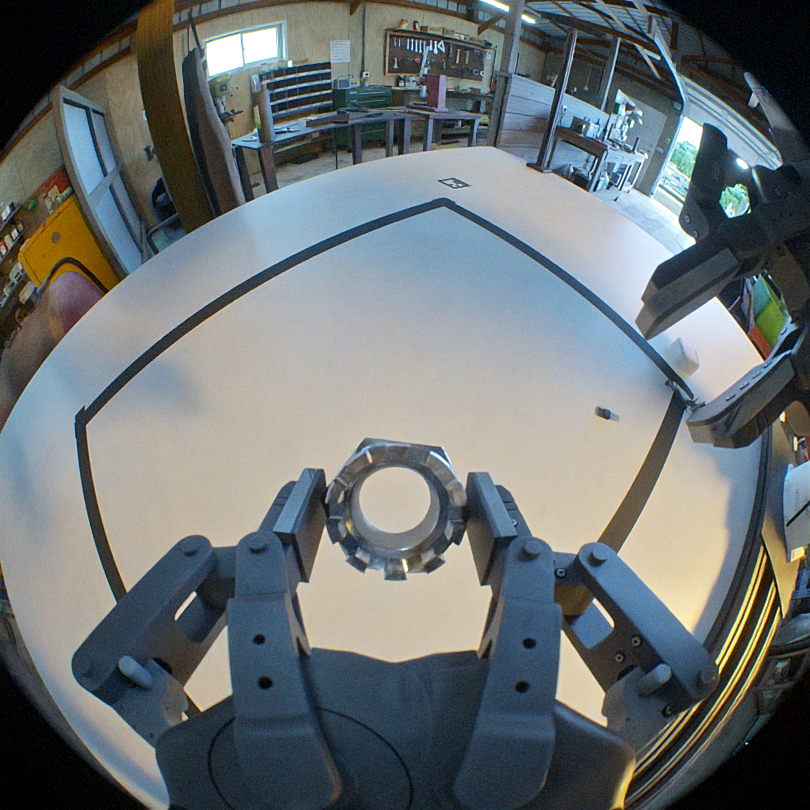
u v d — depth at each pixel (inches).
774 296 23.80
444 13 57.25
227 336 11.88
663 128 87.58
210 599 2.27
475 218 17.16
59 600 4.74
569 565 2.58
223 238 15.84
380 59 79.34
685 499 9.15
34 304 15.59
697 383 12.22
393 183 19.49
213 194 21.79
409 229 15.98
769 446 9.32
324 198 18.04
